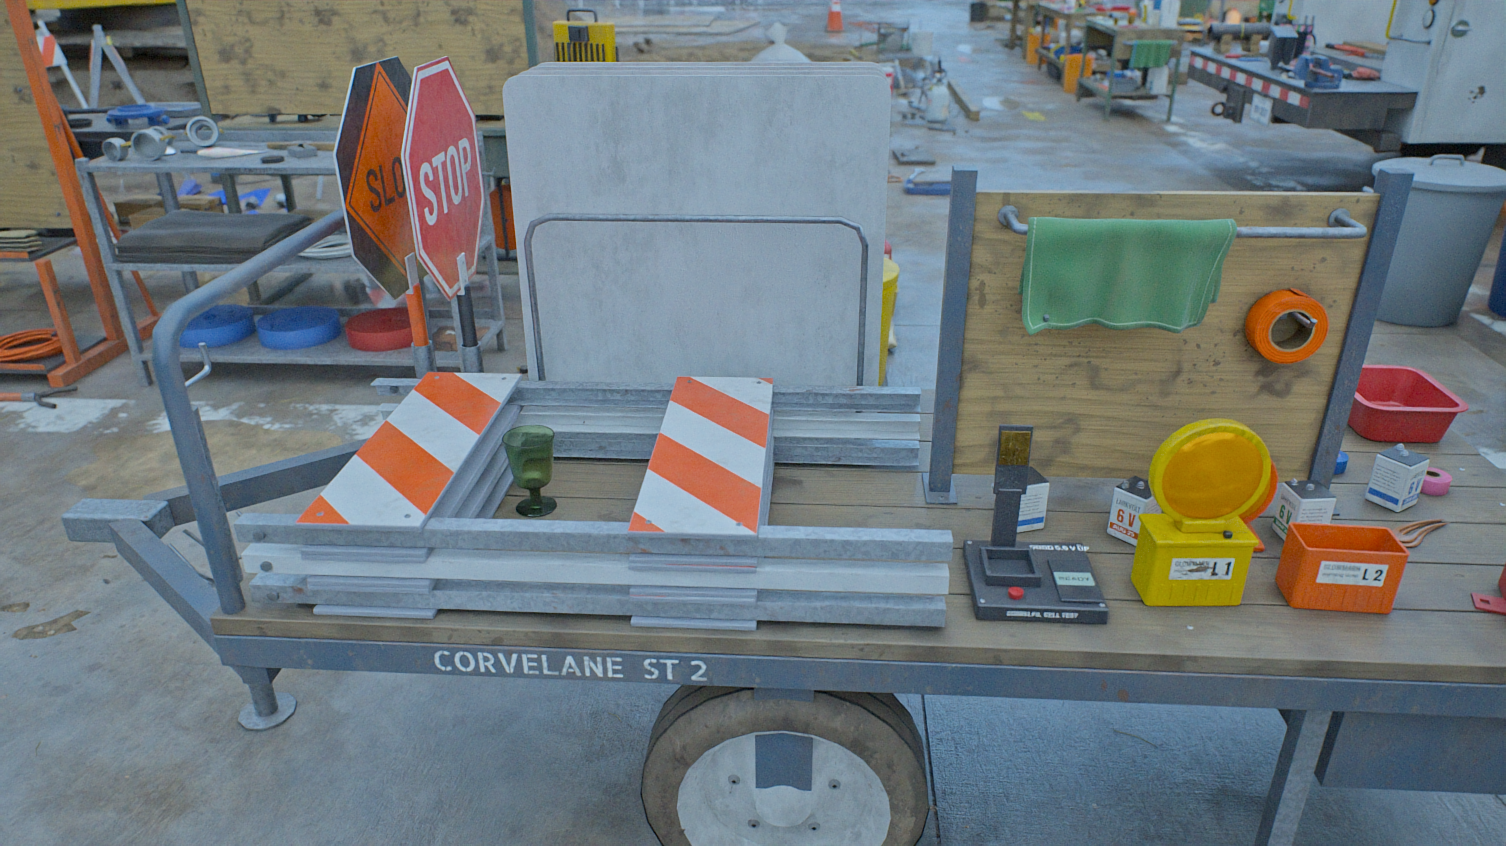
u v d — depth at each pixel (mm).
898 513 1968
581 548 1616
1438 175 4449
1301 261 1794
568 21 3786
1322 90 5922
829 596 1644
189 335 4175
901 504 1999
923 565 1617
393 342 4148
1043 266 1704
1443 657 1570
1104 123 9560
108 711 2450
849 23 19274
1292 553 1685
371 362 4081
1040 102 10721
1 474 3529
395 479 1740
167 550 2065
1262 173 7598
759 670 1651
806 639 1623
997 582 1694
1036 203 1782
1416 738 1673
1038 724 2383
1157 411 1936
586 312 2176
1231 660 1581
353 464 1790
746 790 1854
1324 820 2121
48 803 2192
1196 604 1689
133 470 3545
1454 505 1978
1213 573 1662
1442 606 1687
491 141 4611
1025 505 1876
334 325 4274
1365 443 2216
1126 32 9306
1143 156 8189
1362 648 1591
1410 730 1667
